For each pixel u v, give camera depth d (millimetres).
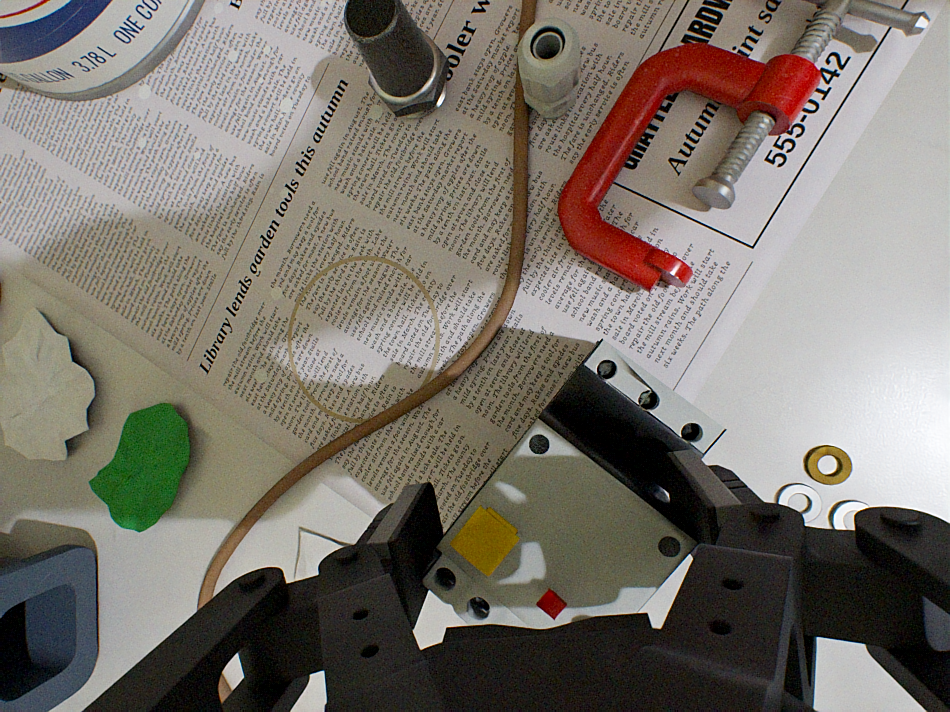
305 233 225
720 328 183
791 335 178
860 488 173
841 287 174
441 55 193
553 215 198
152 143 245
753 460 181
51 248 260
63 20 208
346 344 220
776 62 164
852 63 173
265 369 230
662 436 140
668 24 187
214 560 231
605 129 183
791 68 161
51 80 238
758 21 180
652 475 141
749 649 54
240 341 233
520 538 116
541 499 115
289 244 227
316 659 97
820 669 176
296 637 95
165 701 70
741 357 182
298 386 226
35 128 264
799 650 67
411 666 58
